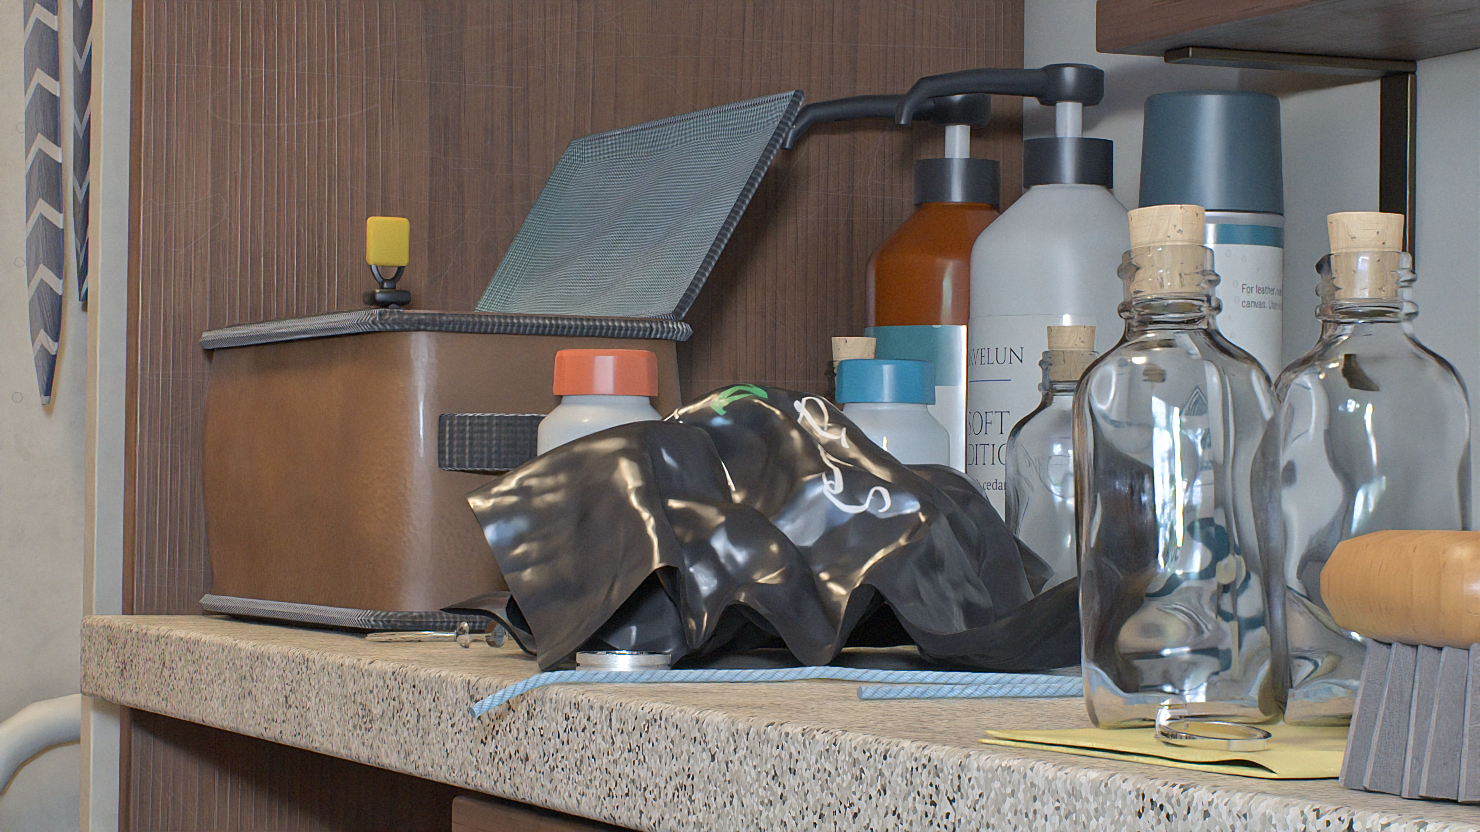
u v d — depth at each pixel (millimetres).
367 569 1195
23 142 1768
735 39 1483
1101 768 642
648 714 835
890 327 1441
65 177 1775
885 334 1442
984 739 703
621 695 861
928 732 737
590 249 1356
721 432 1028
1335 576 598
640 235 1325
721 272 1479
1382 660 598
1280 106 1342
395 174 1428
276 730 1123
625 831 878
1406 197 1256
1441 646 579
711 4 1479
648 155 1364
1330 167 1309
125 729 1393
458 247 1437
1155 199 1296
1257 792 593
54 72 1679
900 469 1024
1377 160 1281
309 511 1244
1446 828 540
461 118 1439
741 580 977
